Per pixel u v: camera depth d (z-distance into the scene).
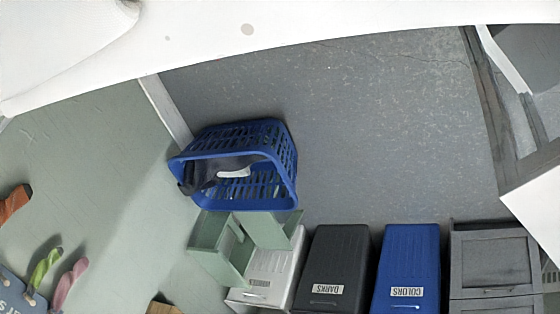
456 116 1.355
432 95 1.321
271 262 2.020
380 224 1.990
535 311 1.245
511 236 1.561
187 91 1.625
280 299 1.823
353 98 1.434
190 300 1.732
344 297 1.716
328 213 2.029
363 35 1.224
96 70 0.261
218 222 1.762
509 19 0.158
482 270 1.513
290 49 1.343
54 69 0.254
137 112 1.486
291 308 1.768
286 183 1.484
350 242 1.956
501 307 1.337
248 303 1.854
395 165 1.638
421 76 1.276
